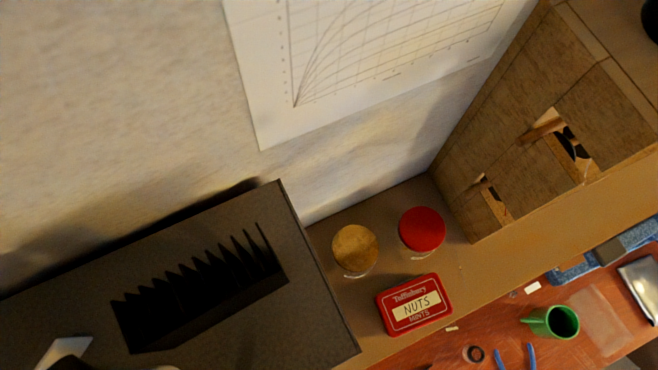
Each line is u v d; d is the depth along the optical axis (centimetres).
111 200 29.0
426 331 57.0
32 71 16.9
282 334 31.9
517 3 30.0
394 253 60.5
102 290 32.8
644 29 29.7
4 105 17.7
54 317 32.1
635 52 29.1
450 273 59.6
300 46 23.1
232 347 31.6
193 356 31.3
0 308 32.3
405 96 36.0
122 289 32.9
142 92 20.8
